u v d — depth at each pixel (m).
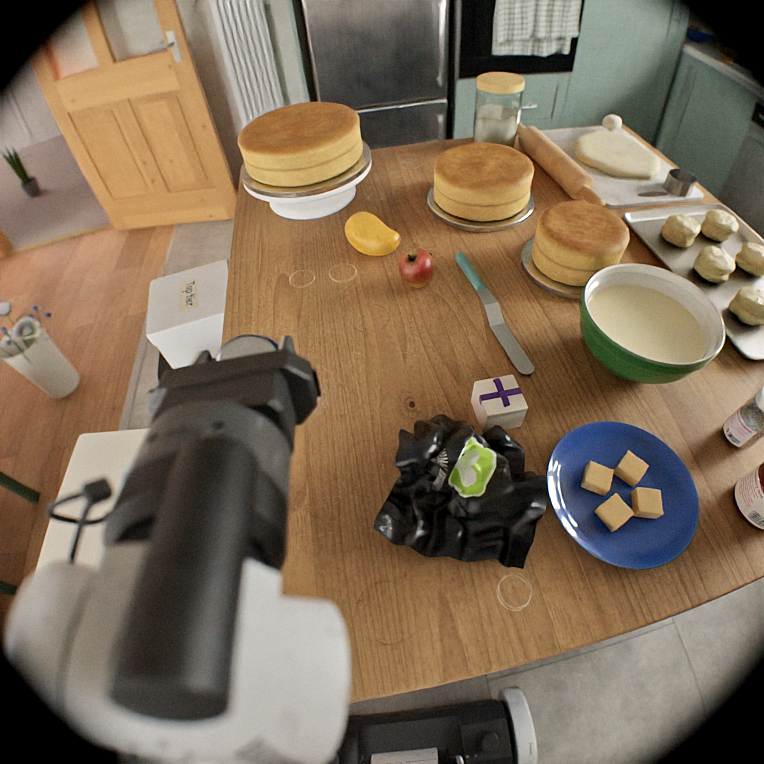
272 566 0.193
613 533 0.436
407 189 0.907
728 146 1.753
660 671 1.029
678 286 0.556
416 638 0.396
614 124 0.983
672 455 0.472
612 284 0.586
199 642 0.099
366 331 0.654
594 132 0.979
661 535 0.426
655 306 0.559
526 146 0.949
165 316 0.902
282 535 0.193
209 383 0.276
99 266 2.392
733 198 1.788
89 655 0.112
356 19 1.526
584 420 0.531
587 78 1.902
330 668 0.142
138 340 1.970
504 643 0.387
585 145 0.938
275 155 0.724
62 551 0.572
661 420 0.522
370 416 0.557
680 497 0.447
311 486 0.503
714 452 0.488
